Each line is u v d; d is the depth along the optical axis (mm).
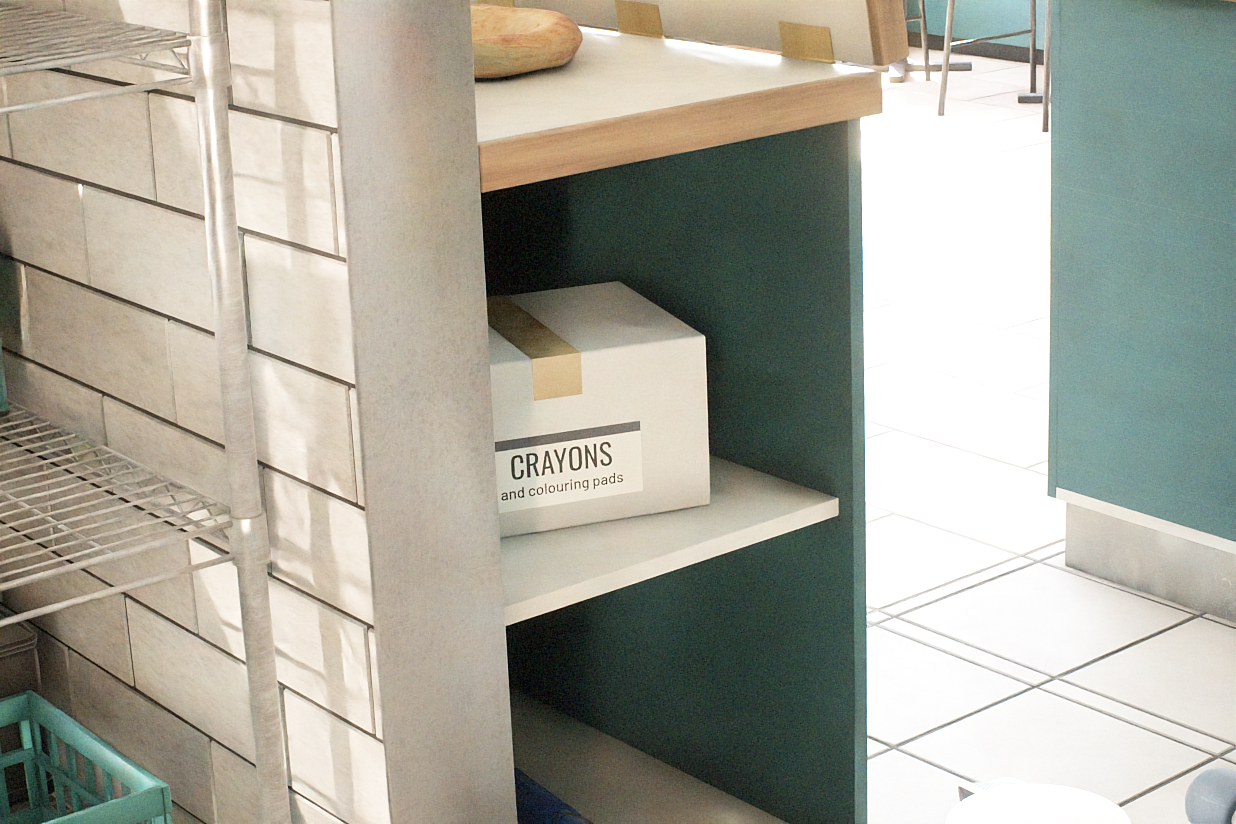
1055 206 3391
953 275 5186
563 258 2628
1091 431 3428
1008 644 3258
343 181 1863
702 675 2590
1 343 2470
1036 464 3976
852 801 2437
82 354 2317
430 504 1976
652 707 2675
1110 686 3111
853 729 2412
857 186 2259
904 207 5832
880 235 5563
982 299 4986
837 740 2435
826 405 2342
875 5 2187
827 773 2459
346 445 1953
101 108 2177
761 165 2342
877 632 3318
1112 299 3344
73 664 2500
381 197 1886
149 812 2083
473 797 2069
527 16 2336
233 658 2204
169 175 2098
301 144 1909
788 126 2147
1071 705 3060
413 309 1927
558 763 2689
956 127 6786
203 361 2119
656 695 2664
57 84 2239
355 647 2013
